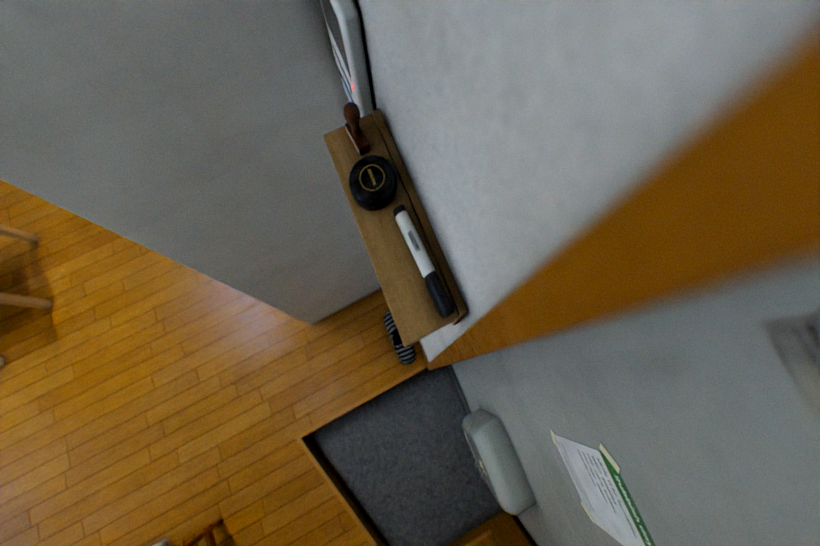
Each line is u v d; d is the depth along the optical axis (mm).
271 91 542
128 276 1871
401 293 399
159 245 724
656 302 96
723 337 225
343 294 1638
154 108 478
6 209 1953
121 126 478
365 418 1805
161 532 1594
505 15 133
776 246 63
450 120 228
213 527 1540
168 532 1594
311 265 1179
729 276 73
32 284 1856
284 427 1703
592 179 120
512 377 762
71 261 1887
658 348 287
